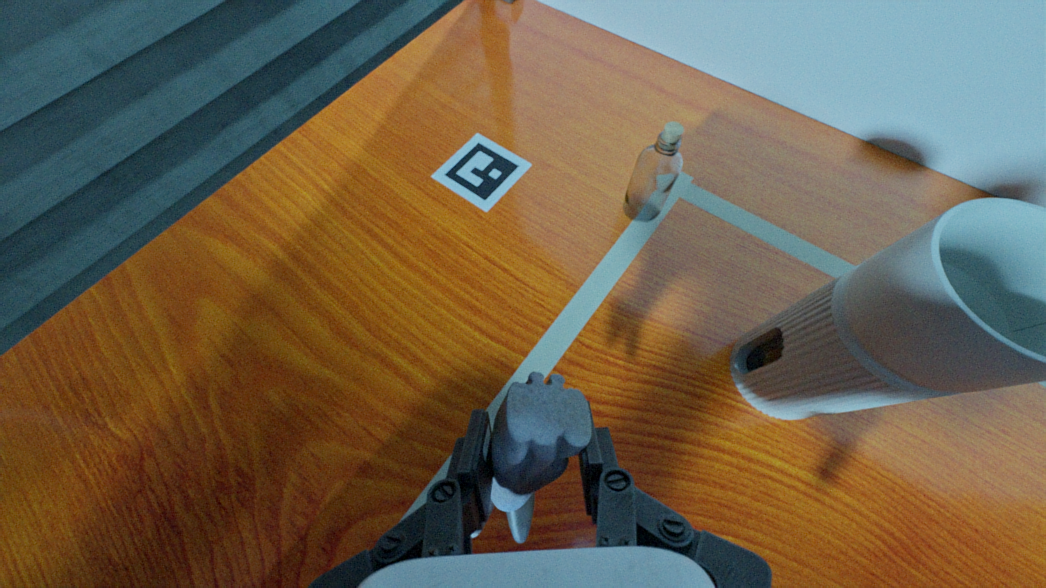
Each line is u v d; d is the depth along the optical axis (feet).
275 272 1.183
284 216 1.266
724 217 1.242
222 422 1.007
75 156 2.081
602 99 1.464
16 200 1.995
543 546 0.887
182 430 1.000
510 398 0.480
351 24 2.888
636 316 1.110
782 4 1.215
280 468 0.961
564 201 1.276
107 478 0.957
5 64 1.742
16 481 0.957
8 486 0.953
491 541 0.892
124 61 2.048
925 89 1.166
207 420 1.010
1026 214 0.553
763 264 1.172
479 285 1.156
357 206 1.279
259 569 0.877
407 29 3.263
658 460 0.957
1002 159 1.182
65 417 1.017
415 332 1.099
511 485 0.539
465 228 1.239
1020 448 0.958
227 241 1.230
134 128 2.209
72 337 1.107
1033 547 0.875
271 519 0.916
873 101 1.264
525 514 0.644
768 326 0.916
